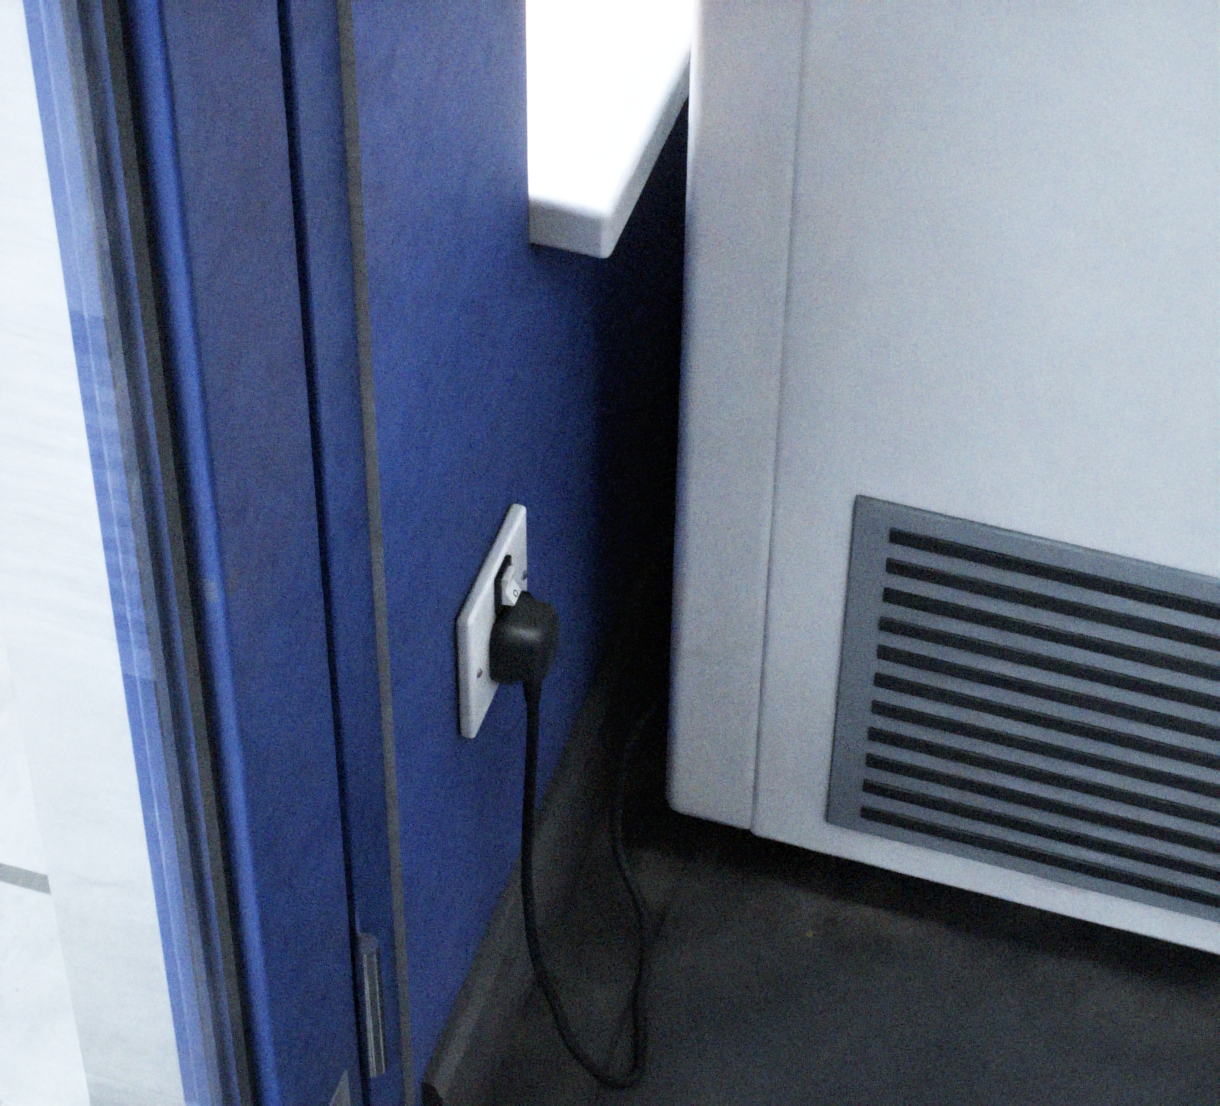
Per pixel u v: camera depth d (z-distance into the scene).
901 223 1.497
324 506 1.310
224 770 1.293
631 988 1.855
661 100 1.546
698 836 1.934
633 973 1.862
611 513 1.830
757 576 1.694
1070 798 1.732
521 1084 1.808
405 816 1.529
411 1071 1.666
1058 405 1.544
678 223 1.828
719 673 1.757
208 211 1.104
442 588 1.499
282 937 1.396
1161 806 1.712
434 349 1.394
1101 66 1.400
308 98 1.172
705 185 1.518
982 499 1.603
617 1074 1.813
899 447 1.596
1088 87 1.410
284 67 1.151
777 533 1.666
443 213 1.359
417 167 1.308
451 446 1.458
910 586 1.658
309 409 1.272
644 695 1.990
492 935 1.756
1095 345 1.511
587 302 1.654
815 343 1.566
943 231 1.492
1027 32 1.400
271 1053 1.429
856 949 1.876
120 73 1.037
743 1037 1.831
